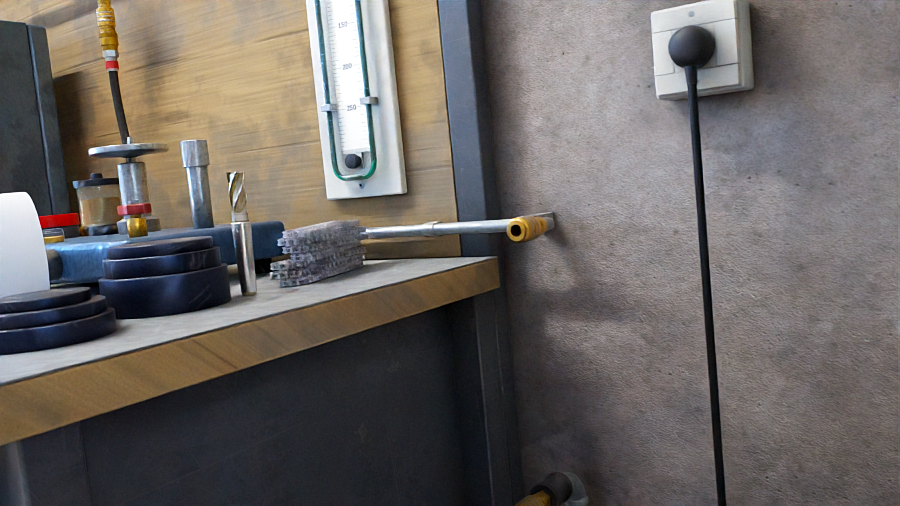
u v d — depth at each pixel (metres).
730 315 0.786
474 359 0.881
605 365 0.871
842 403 0.738
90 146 1.316
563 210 0.875
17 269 0.622
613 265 0.850
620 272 0.847
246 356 0.591
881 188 0.697
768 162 0.748
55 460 0.479
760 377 0.778
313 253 0.797
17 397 0.452
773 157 0.745
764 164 0.750
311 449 0.711
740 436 0.796
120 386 0.506
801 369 0.755
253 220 1.114
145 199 1.002
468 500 0.911
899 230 0.693
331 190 1.007
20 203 0.645
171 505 0.589
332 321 0.669
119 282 0.657
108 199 1.065
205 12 1.115
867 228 0.707
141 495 0.569
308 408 0.709
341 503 0.741
